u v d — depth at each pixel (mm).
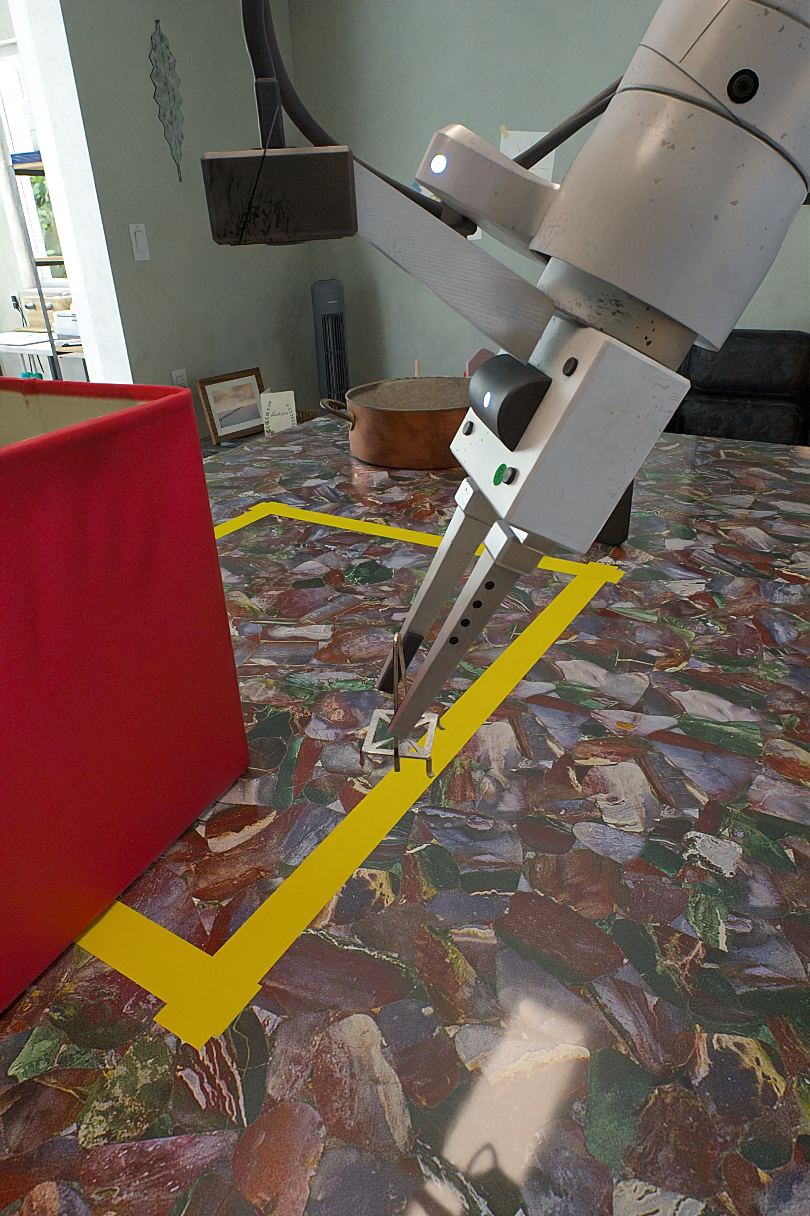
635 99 231
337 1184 332
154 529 448
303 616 808
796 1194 322
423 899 468
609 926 446
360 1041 389
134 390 479
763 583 836
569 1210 320
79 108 2391
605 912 455
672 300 234
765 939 434
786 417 2430
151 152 2639
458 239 238
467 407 1215
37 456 367
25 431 532
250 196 216
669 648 722
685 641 732
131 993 419
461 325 3201
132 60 2508
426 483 1192
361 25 2919
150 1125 357
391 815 535
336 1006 407
